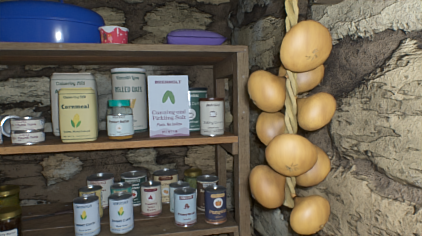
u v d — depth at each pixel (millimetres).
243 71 949
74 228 993
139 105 1118
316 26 407
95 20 985
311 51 413
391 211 440
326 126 646
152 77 957
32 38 893
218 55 1017
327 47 419
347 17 530
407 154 409
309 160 429
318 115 430
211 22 1374
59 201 1309
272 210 920
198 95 1130
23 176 1262
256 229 1056
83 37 956
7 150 835
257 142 1029
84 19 952
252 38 1031
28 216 1106
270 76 450
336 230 579
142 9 1313
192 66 1371
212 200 993
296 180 495
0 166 1248
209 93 1396
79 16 942
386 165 445
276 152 431
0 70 1221
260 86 447
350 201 531
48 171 1276
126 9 1301
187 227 982
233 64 989
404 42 432
